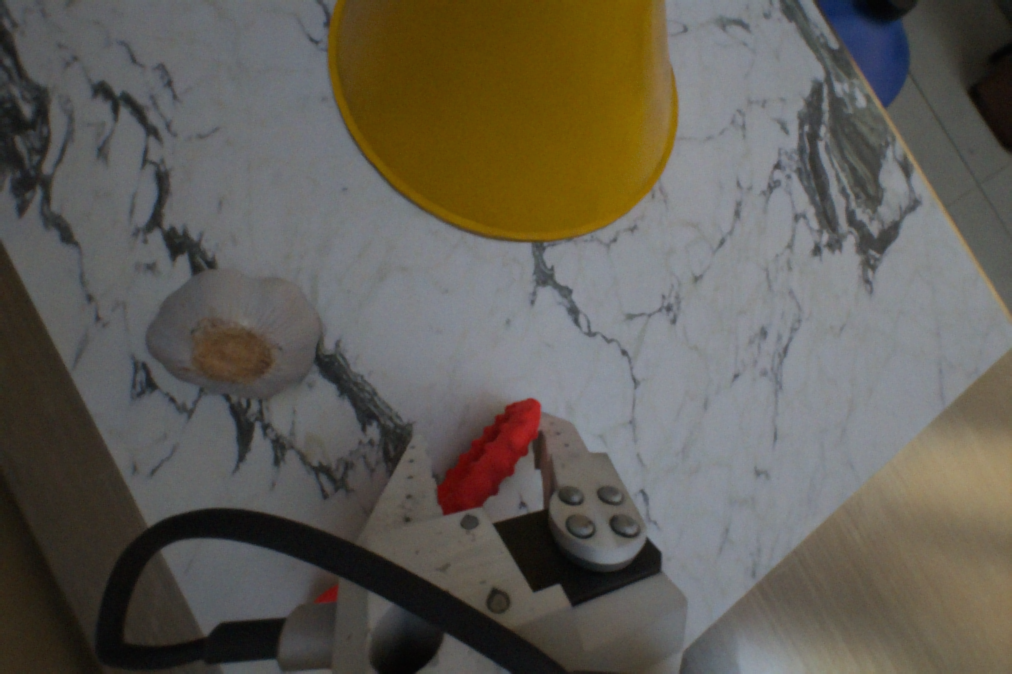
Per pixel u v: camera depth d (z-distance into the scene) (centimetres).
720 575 18.5
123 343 14.9
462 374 17.5
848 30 72.3
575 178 17.4
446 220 18.2
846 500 21.1
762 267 22.0
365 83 16.7
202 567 14.3
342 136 18.0
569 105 15.0
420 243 18.0
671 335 20.0
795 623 19.3
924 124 156.4
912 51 162.1
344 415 16.2
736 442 19.8
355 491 15.8
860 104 25.8
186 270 15.8
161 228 15.8
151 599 14.1
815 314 22.2
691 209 21.5
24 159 15.2
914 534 21.7
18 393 14.3
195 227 16.1
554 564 7.8
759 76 24.2
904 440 22.1
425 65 14.8
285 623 7.2
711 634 18.3
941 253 25.2
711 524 18.8
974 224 153.2
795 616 19.4
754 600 19.1
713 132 22.8
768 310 21.6
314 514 15.4
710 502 19.0
